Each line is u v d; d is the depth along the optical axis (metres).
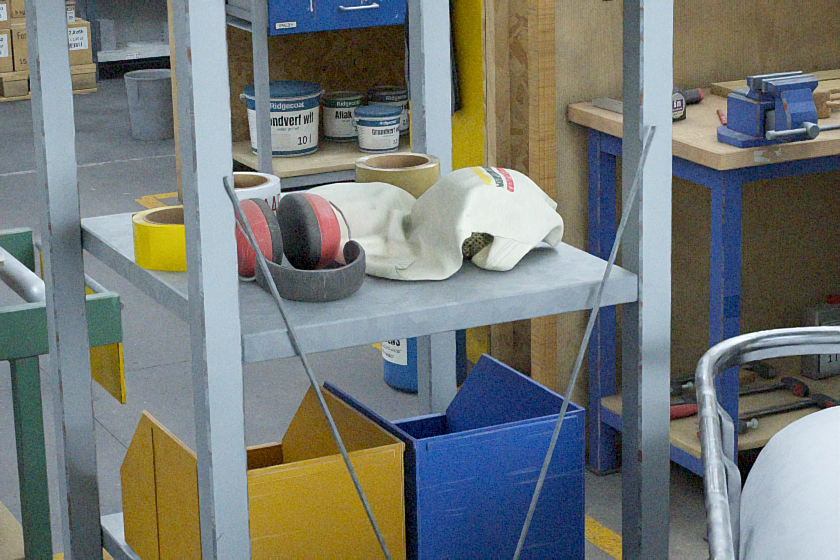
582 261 2.347
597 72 5.078
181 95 2.046
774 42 5.277
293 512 2.293
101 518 2.685
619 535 4.859
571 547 2.461
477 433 2.369
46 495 3.972
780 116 4.454
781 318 5.480
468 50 5.884
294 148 7.805
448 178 2.350
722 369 2.219
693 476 5.210
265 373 6.075
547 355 5.174
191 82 2.022
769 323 5.467
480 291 2.240
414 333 2.189
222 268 2.078
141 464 2.495
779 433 2.160
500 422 2.617
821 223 5.466
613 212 5.074
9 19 10.220
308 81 7.963
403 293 2.240
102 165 8.809
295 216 2.307
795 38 5.301
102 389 5.969
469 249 2.342
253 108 7.792
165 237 2.335
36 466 3.950
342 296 2.222
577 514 2.454
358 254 2.252
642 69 2.234
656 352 2.322
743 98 4.565
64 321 2.574
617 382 5.305
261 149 7.521
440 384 2.821
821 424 2.110
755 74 5.274
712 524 1.750
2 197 8.288
